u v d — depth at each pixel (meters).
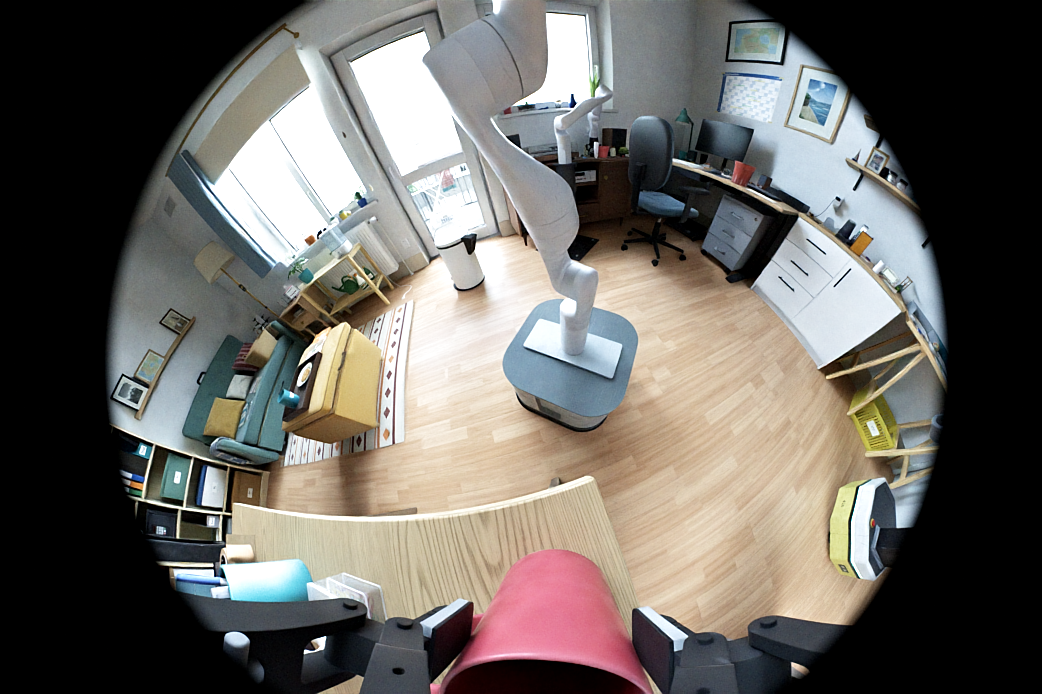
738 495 0.499
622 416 0.817
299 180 0.749
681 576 0.406
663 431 0.741
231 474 0.560
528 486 0.737
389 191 1.183
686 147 1.143
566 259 0.409
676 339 0.956
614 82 0.702
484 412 0.942
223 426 0.569
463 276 1.358
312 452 0.950
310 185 0.855
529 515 0.122
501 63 0.060
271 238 0.917
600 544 0.102
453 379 1.071
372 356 1.102
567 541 0.108
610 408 0.566
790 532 0.293
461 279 1.380
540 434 0.845
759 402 0.662
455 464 0.828
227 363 0.772
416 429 0.948
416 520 0.127
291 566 0.075
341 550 0.108
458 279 1.383
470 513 0.128
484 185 1.525
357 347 0.978
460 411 0.965
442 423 0.945
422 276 1.780
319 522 0.124
